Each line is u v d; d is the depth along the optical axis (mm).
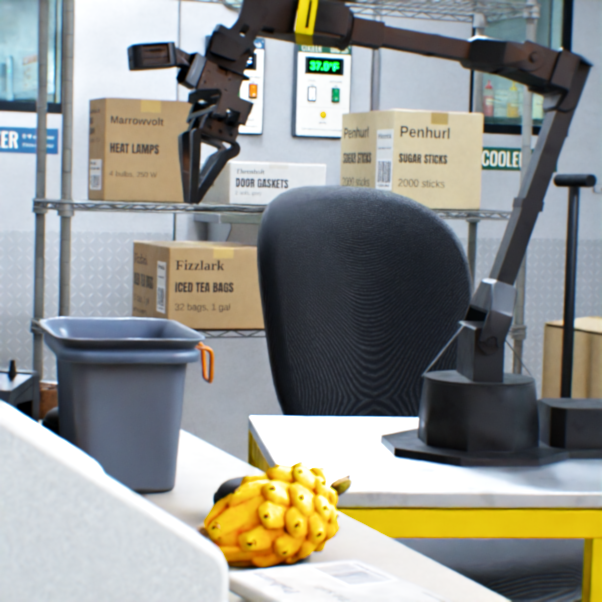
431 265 2660
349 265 2584
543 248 5695
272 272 2462
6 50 8009
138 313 3764
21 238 4963
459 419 1644
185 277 3518
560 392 3731
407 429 1837
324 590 953
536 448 1672
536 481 1528
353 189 2660
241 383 5334
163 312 3548
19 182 4948
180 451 1570
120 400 1328
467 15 4080
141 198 3564
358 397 2567
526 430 1662
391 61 5404
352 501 1452
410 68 5434
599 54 5719
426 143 3738
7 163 4928
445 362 2650
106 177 3526
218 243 3786
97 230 5057
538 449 1666
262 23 1616
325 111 5328
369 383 2581
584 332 3780
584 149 5728
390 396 2604
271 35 1646
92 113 3607
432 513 1463
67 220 3425
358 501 1452
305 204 2561
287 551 1090
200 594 714
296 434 1776
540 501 1474
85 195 5032
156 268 3606
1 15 7986
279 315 2456
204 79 1617
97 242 5058
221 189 3624
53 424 1580
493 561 2254
